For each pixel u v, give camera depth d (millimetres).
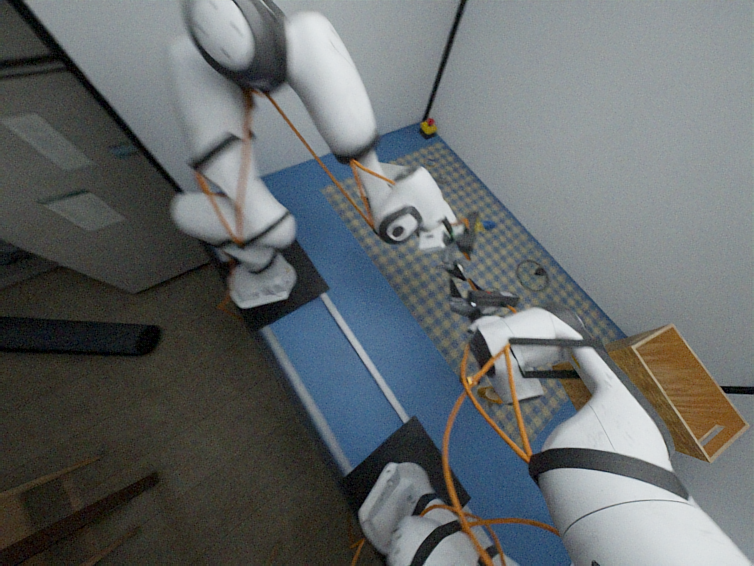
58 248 1086
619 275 982
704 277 789
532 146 1000
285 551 1284
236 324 1642
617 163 819
